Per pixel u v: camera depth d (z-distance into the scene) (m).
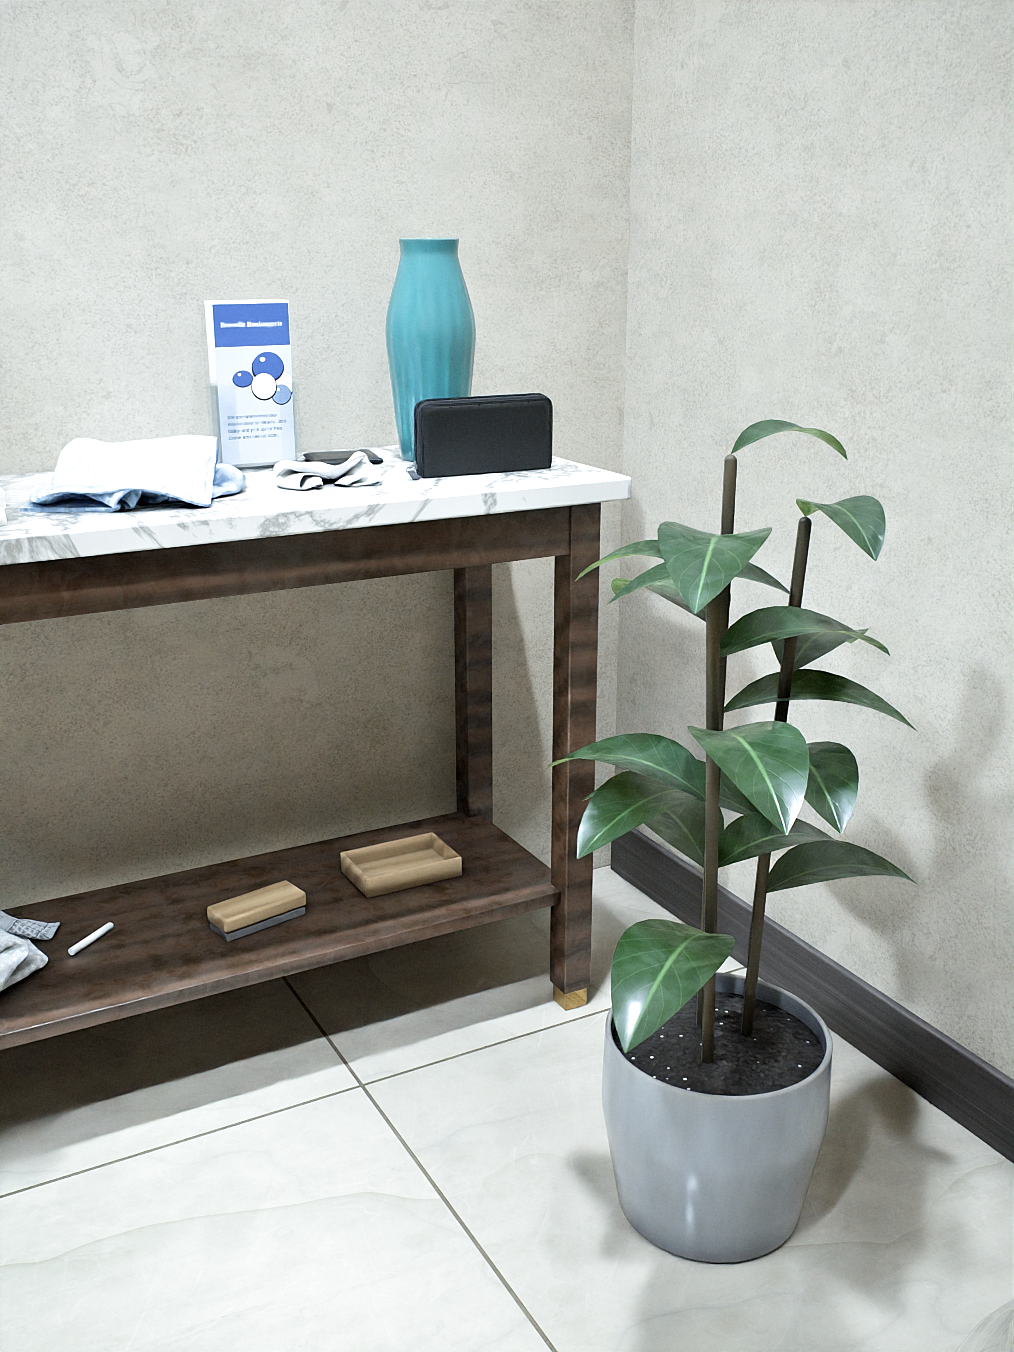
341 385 1.913
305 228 1.827
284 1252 1.479
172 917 1.818
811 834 1.414
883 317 1.624
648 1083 1.403
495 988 2.001
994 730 1.565
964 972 1.666
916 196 1.550
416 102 1.853
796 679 1.427
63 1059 1.828
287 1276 1.445
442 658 2.116
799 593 1.355
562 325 2.056
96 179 1.684
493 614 2.138
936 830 1.673
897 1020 1.766
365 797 2.118
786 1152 1.403
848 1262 1.465
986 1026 1.646
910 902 1.733
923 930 1.719
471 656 2.053
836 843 1.508
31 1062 1.821
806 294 1.737
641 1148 1.430
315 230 1.834
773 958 1.988
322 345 1.883
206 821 1.998
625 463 2.171
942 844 1.667
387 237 1.885
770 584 1.363
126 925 1.796
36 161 1.646
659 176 1.978
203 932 1.778
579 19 1.934
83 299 1.716
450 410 1.680
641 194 2.024
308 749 2.046
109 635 1.851
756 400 1.857
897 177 1.572
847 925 1.851
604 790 1.381
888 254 1.602
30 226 1.663
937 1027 1.723
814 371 1.745
